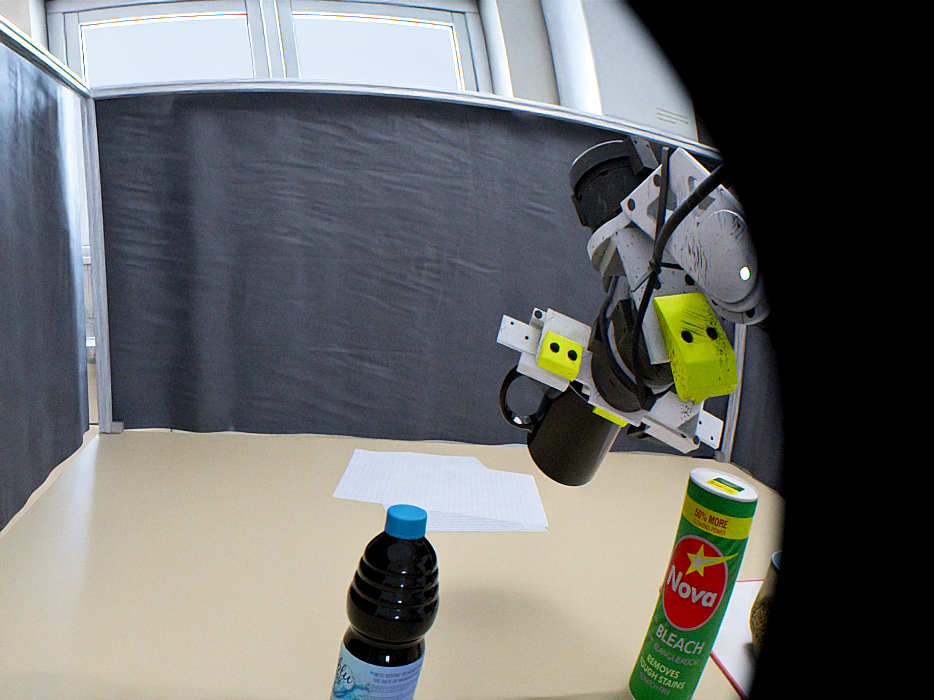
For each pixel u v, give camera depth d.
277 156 0.929
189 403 1.100
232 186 0.973
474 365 0.916
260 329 1.027
